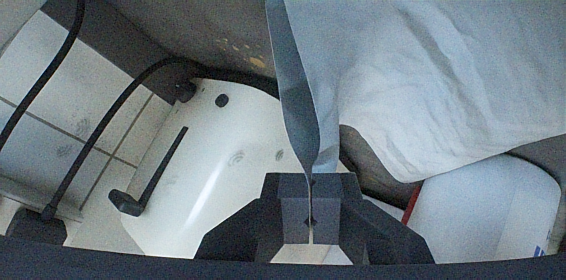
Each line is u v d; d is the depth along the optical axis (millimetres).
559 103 88
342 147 337
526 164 161
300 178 91
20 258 51
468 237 159
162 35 294
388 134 187
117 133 324
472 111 126
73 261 51
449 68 123
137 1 245
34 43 243
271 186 88
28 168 263
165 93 350
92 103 296
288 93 88
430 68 132
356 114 187
